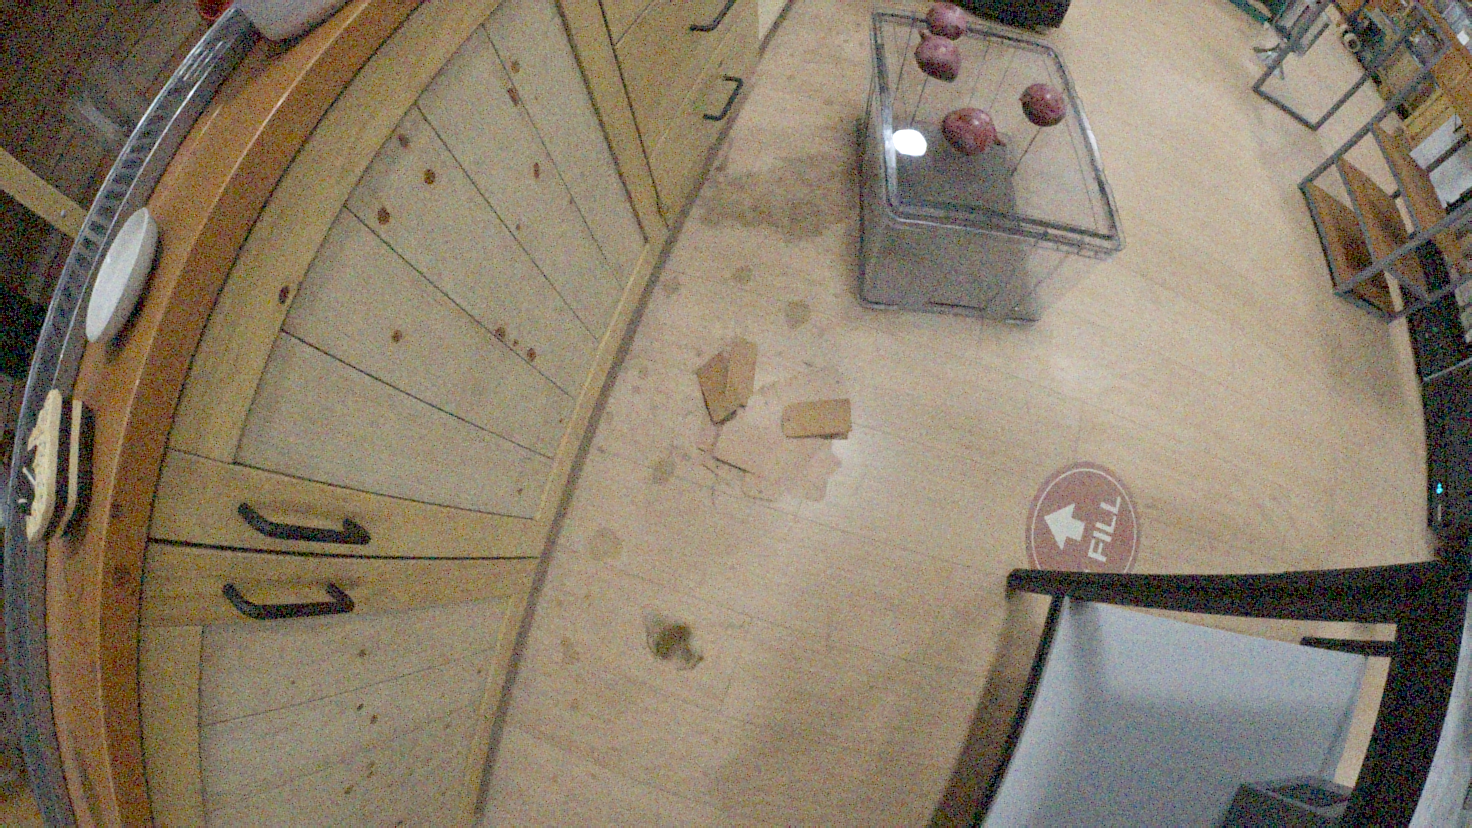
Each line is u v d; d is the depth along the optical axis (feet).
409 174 1.081
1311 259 3.481
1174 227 3.489
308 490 1.006
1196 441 3.042
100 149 0.692
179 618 0.586
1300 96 4.305
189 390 0.603
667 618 2.851
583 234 2.142
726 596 2.881
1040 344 3.223
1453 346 2.421
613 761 2.631
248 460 0.810
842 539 2.950
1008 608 2.826
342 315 1.024
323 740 1.093
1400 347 3.246
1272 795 1.460
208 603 0.679
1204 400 3.116
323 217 0.845
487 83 1.204
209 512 0.687
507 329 1.822
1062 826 1.819
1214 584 1.216
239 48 0.642
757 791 2.586
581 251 2.180
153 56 0.749
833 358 3.205
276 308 0.793
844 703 2.718
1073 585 2.155
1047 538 2.919
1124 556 2.870
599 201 2.168
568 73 1.550
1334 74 4.786
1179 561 2.842
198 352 0.610
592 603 2.871
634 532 2.969
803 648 2.803
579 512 3.000
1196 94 4.001
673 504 3.006
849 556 2.926
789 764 2.629
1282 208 3.631
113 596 0.398
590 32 1.514
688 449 3.082
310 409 0.989
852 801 2.558
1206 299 3.323
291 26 0.598
